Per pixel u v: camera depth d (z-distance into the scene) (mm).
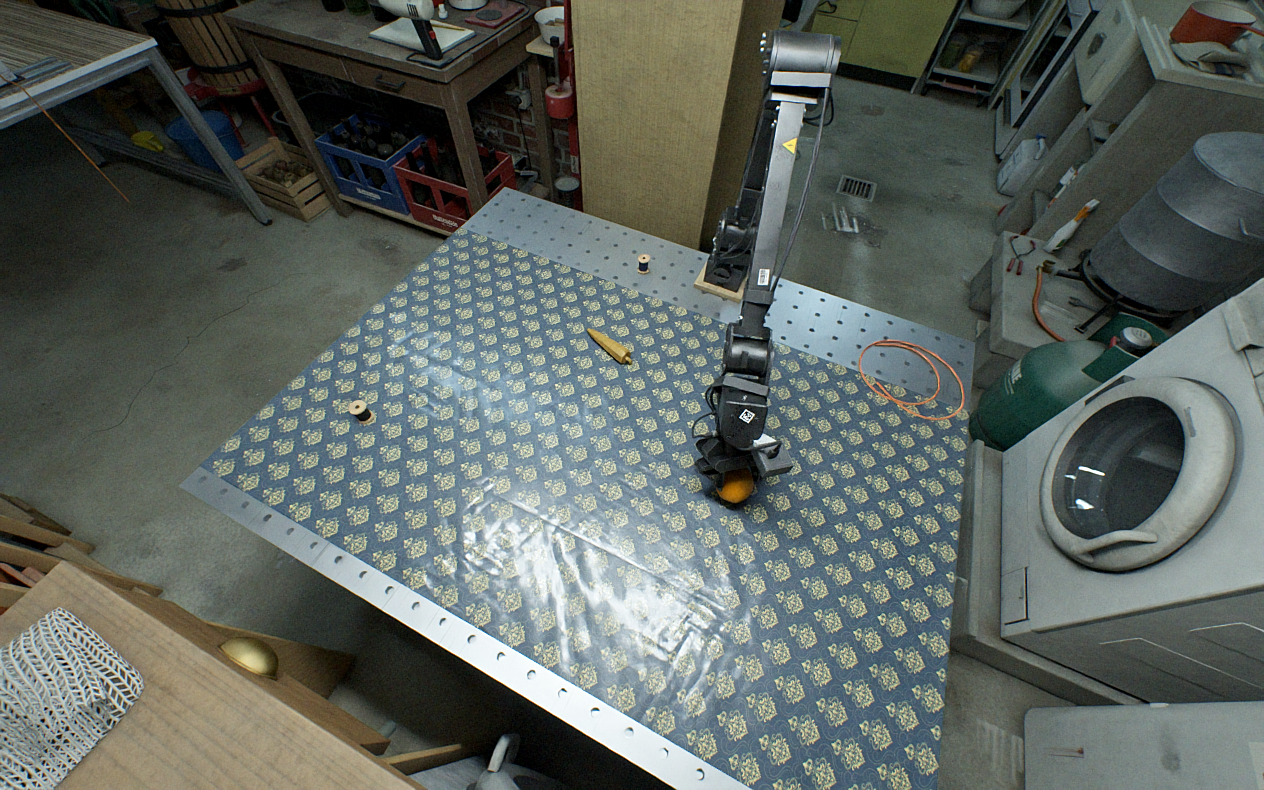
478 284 1134
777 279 683
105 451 1689
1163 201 1479
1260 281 954
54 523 1518
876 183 2749
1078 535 1098
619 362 1015
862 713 677
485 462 878
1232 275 1461
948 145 3004
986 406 1707
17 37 1734
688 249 1227
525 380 983
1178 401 968
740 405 679
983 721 1313
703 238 2255
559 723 1284
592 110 1406
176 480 1636
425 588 754
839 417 953
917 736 664
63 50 1686
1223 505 867
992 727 1304
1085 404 1248
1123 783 1001
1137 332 1347
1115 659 1117
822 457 902
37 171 2594
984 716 1319
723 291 1125
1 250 2243
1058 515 1181
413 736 1260
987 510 1498
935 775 640
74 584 617
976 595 1337
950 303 2218
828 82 601
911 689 695
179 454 1690
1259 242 1362
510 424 924
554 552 790
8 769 508
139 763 519
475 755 1108
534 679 690
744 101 1731
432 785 735
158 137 2811
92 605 604
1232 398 915
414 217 2247
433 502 833
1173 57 1638
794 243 2429
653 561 787
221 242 2316
